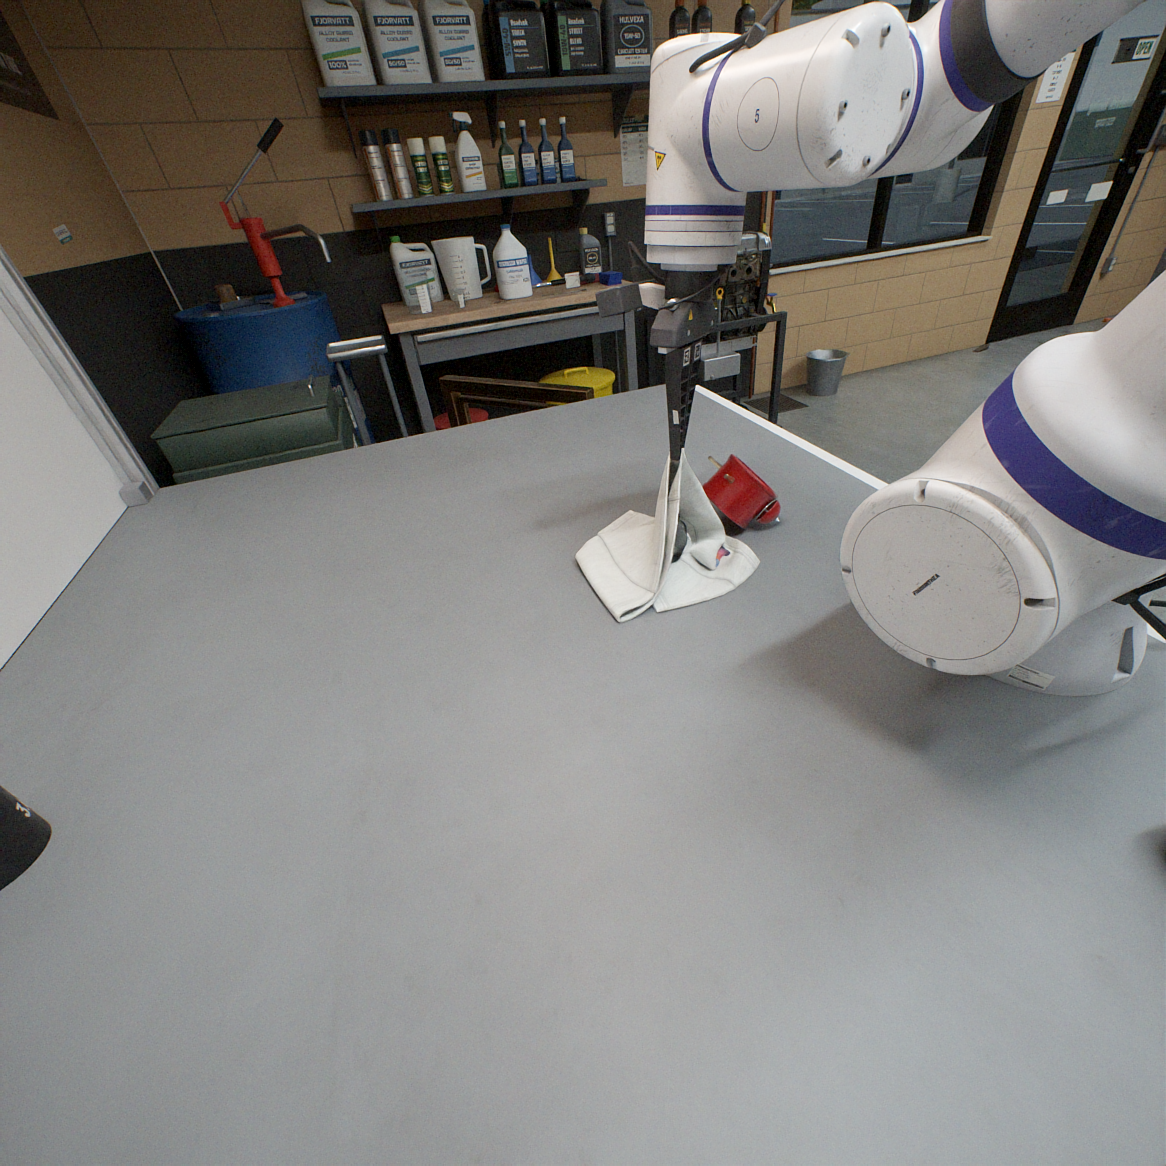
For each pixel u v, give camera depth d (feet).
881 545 1.421
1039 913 1.345
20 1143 1.181
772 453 3.583
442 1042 1.236
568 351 10.695
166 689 2.249
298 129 7.747
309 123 7.755
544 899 1.464
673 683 2.047
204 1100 1.200
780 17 9.095
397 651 2.319
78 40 6.751
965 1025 1.189
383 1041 1.248
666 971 1.308
